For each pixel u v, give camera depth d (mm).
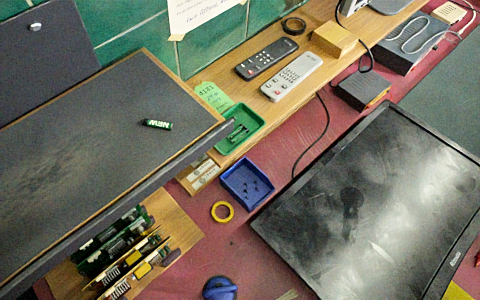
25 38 525
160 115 598
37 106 623
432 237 917
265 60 914
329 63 926
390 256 892
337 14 1015
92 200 512
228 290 865
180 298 909
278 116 831
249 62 909
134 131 581
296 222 951
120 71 661
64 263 960
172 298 910
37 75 581
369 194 991
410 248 902
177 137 571
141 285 921
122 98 623
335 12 1017
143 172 536
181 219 1024
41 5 509
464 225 934
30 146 570
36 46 546
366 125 1122
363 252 899
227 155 755
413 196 982
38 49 552
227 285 873
